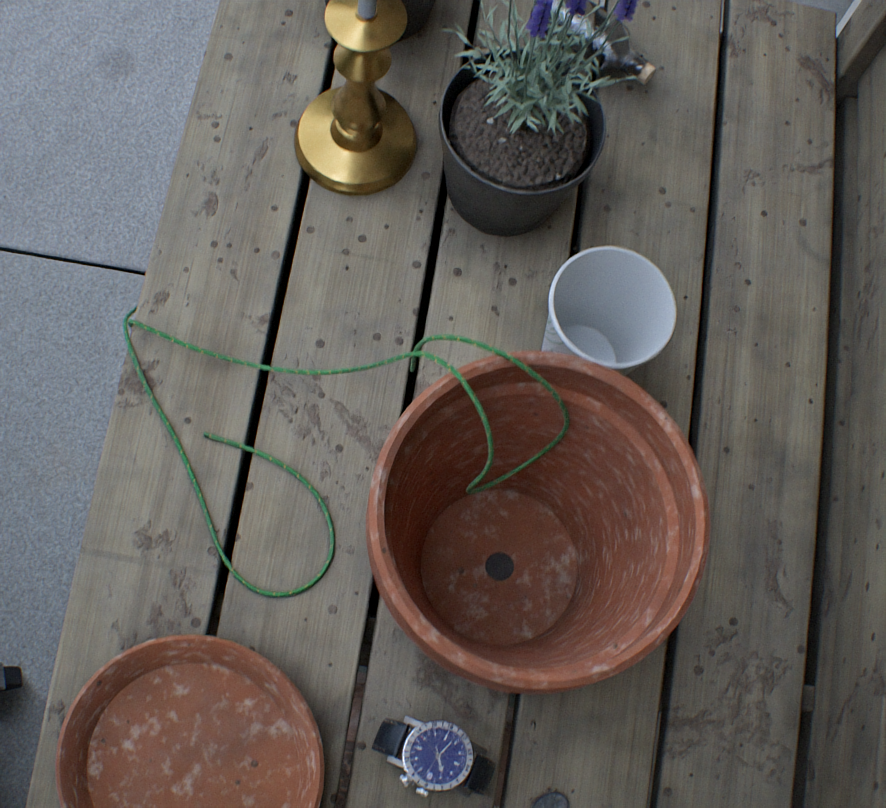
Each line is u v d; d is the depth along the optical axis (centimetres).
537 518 83.0
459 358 86.7
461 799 77.8
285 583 81.0
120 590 79.9
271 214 88.7
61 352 173.2
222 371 84.9
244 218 88.5
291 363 85.5
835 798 77.0
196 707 77.4
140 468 82.4
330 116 89.7
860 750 74.8
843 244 95.2
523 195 80.4
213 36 92.8
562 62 78.2
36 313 174.6
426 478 75.7
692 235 91.3
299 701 76.1
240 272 87.2
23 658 160.2
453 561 81.6
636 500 74.2
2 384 171.0
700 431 86.9
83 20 189.7
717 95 106.0
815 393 88.6
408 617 64.5
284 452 83.6
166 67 188.4
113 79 186.9
